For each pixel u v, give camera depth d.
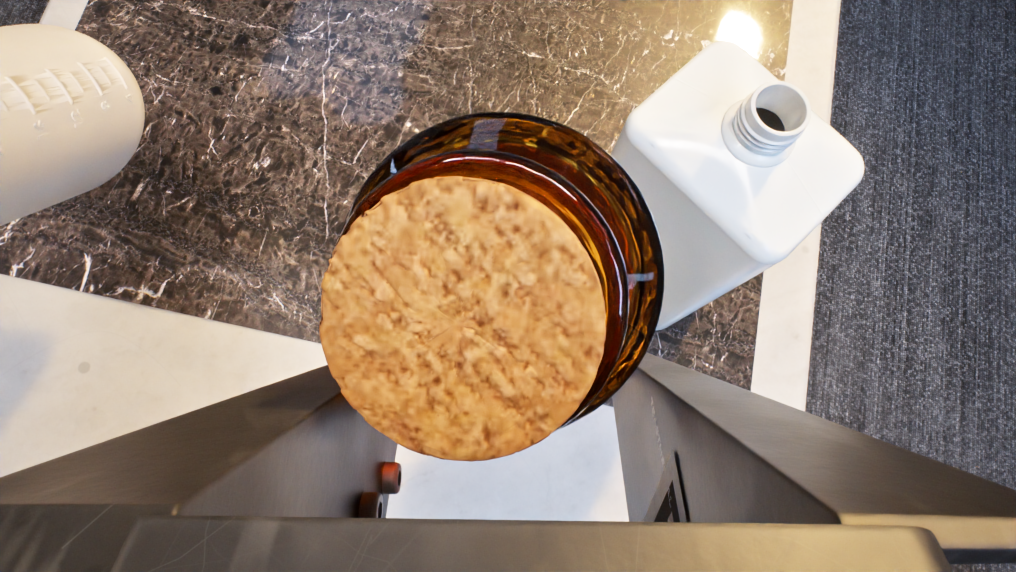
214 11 0.475
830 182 0.268
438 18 0.484
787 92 0.249
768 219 0.259
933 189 1.291
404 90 0.467
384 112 0.462
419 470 0.402
